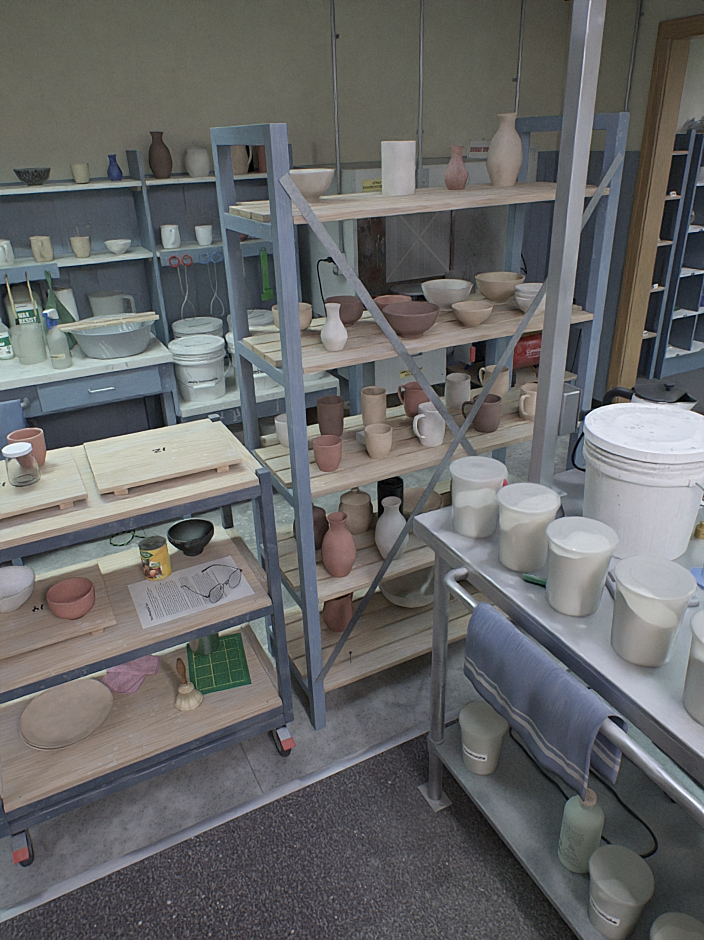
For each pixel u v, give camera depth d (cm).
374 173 298.5
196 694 195.0
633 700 102.0
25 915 165.0
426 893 166.3
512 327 187.1
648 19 341.5
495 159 195.1
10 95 283.8
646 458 121.6
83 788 175.4
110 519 150.2
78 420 348.1
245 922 161.7
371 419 211.7
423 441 199.9
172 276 341.6
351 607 228.9
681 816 157.9
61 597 172.6
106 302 332.2
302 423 167.4
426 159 365.4
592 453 130.9
